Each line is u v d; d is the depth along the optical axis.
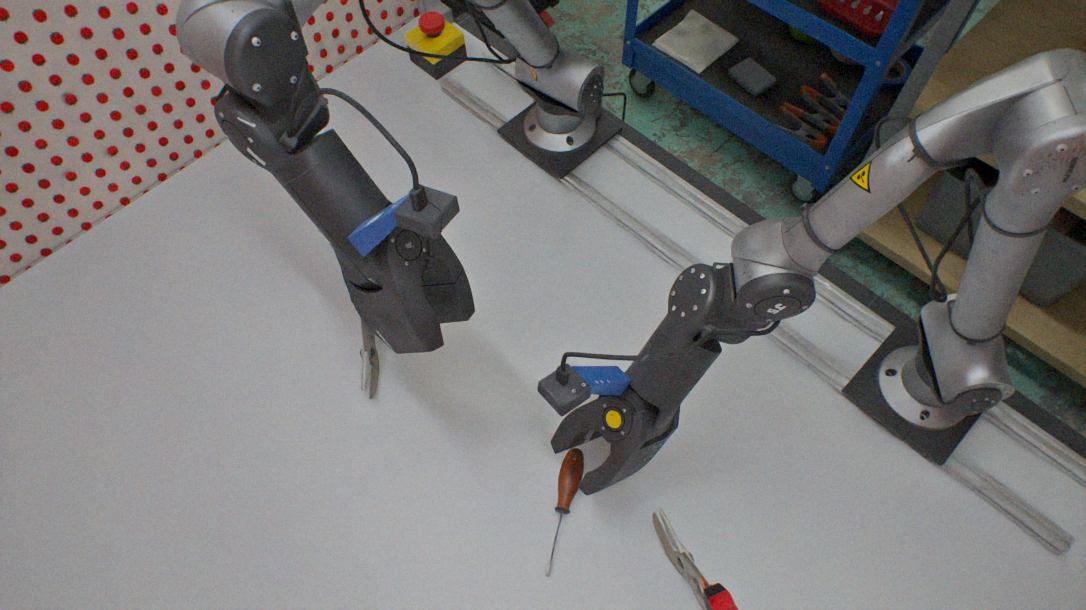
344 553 0.799
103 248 1.006
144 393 0.898
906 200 1.782
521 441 0.855
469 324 0.933
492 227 1.006
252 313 0.950
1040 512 0.800
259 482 0.840
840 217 0.536
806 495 0.816
